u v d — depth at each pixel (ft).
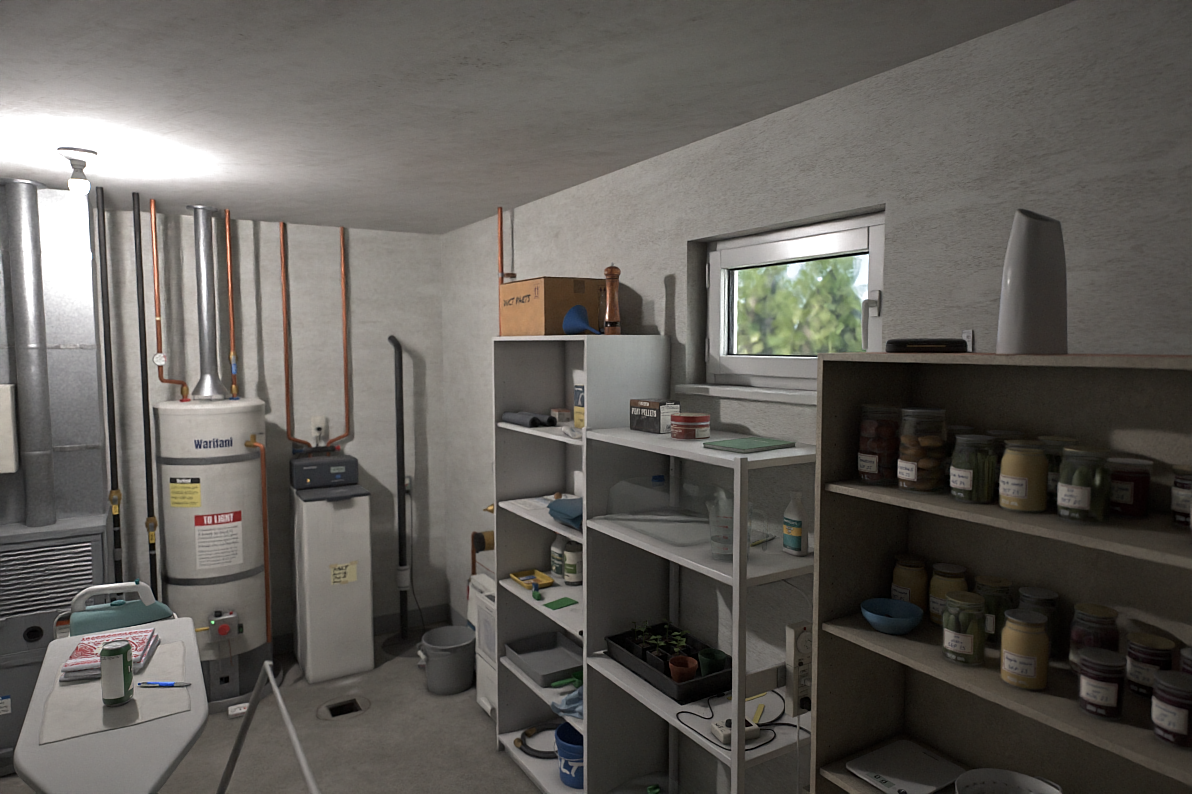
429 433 15.326
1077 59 4.851
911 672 6.070
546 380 10.717
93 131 7.774
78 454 11.005
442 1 4.812
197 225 12.014
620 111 7.094
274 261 13.622
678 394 8.608
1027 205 5.153
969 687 4.580
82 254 10.876
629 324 9.420
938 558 5.819
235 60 5.818
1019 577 5.283
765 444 6.551
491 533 13.031
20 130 7.747
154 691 6.347
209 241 12.108
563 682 9.511
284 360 13.693
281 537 13.973
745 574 5.950
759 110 7.077
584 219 10.270
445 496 15.587
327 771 10.222
